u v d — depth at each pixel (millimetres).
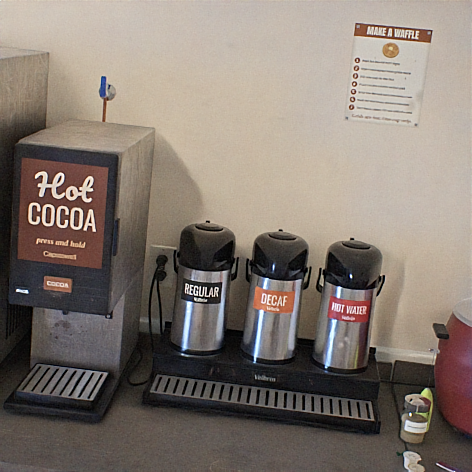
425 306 2353
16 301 1898
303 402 2166
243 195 2311
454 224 2290
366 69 2203
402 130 2238
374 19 2173
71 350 2130
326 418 2061
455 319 2094
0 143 1915
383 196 2285
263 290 2131
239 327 2407
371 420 2055
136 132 2118
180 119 2272
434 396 2321
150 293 2285
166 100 2262
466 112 2215
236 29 2204
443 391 2102
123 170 1866
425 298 2347
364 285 2064
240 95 2245
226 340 2307
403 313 2362
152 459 1847
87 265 1865
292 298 2139
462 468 1953
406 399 2029
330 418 2060
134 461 1832
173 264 2369
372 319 2169
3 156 1945
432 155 2249
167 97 2260
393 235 2309
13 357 2278
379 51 2189
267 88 2236
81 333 2117
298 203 2306
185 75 2242
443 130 2230
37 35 2244
